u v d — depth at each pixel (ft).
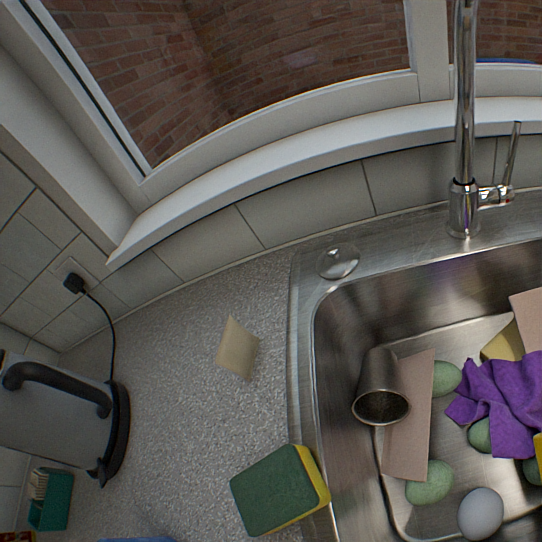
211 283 1.218
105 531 0.454
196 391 0.895
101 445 0.582
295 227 1.246
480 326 1.625
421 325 1.557
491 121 0.979
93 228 0.663
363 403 1.279
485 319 1.648
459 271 1.271
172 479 0.681
